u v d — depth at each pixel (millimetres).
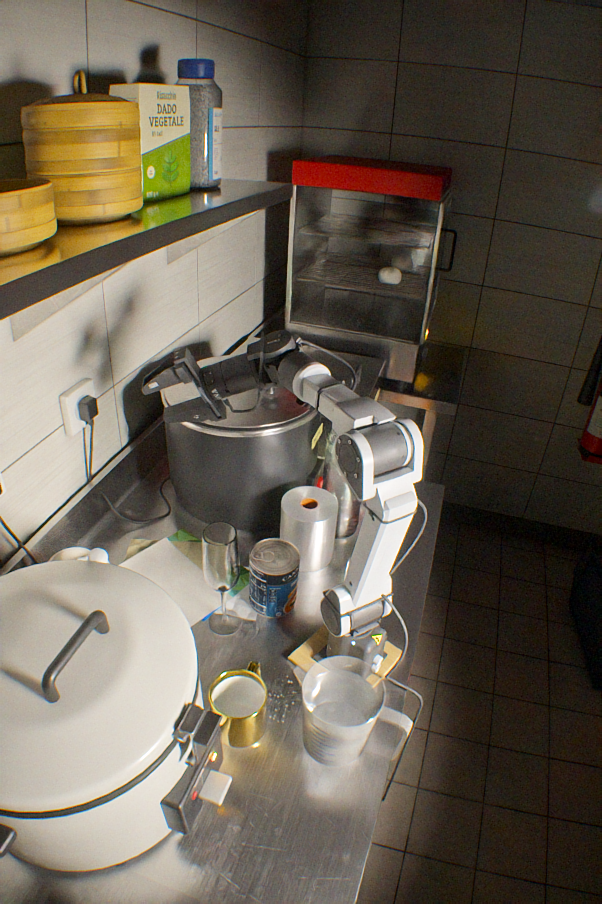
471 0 1499
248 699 797
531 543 2403
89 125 583
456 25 1554
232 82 1307
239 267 1640
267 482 1081
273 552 946
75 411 996
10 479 883
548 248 1824
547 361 2024
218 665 865
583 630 1917
